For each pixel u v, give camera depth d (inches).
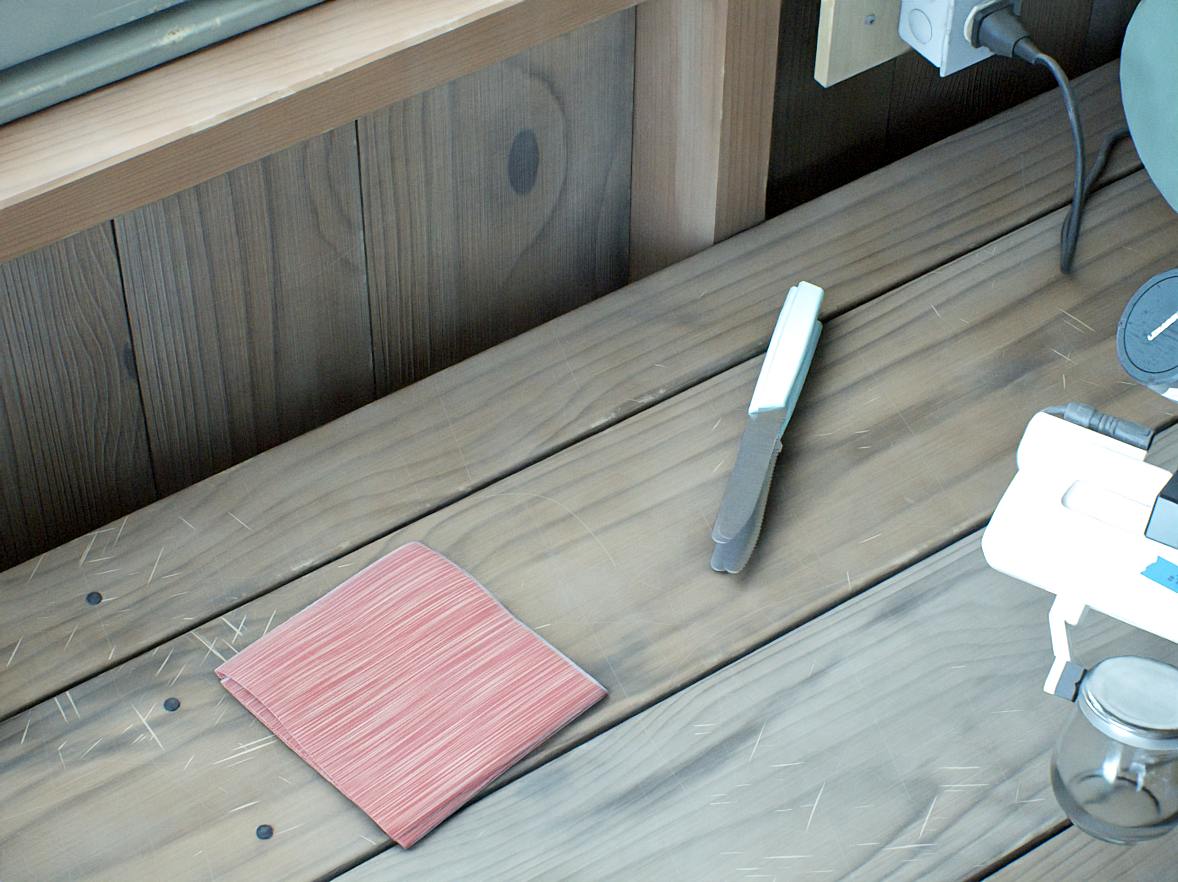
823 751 54.88
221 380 63.89
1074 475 50.07
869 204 66.84
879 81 71.82
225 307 62.38
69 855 52.88
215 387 63.92
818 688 56.03
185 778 54.22
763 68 62.76
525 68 63.26
